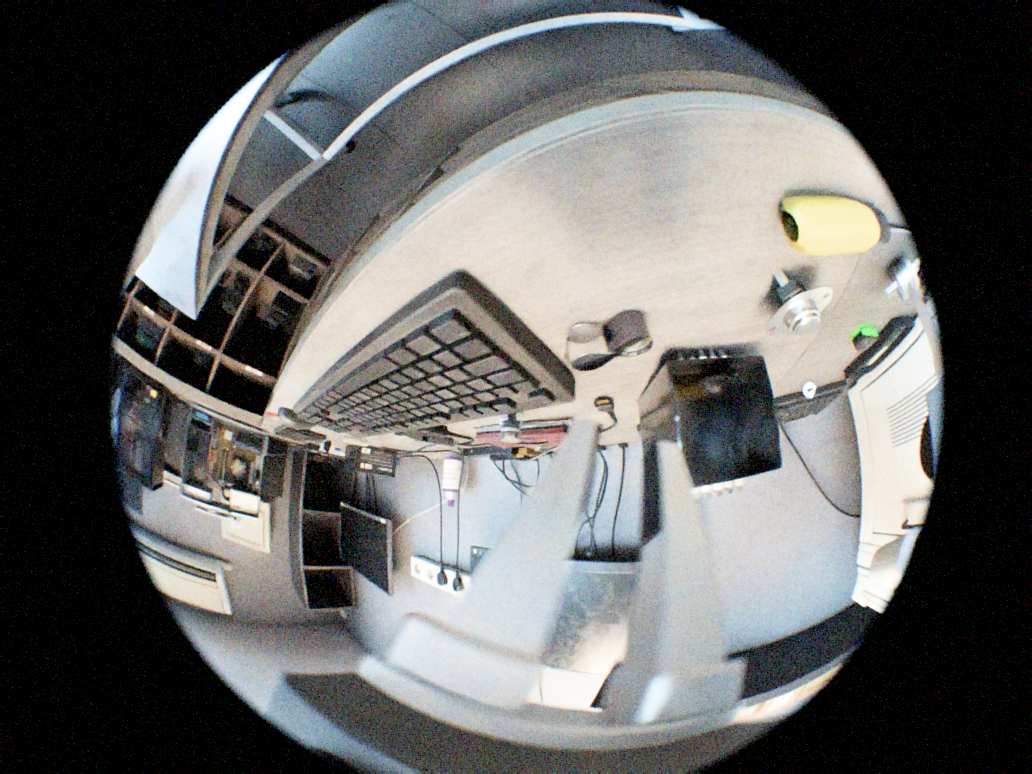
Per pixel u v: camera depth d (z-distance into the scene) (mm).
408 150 578
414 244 100
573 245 104
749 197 58
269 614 540
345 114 335
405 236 95
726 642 256
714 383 162
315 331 156
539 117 345
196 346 376
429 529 797
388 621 752
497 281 127
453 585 606
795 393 262
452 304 123
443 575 644
